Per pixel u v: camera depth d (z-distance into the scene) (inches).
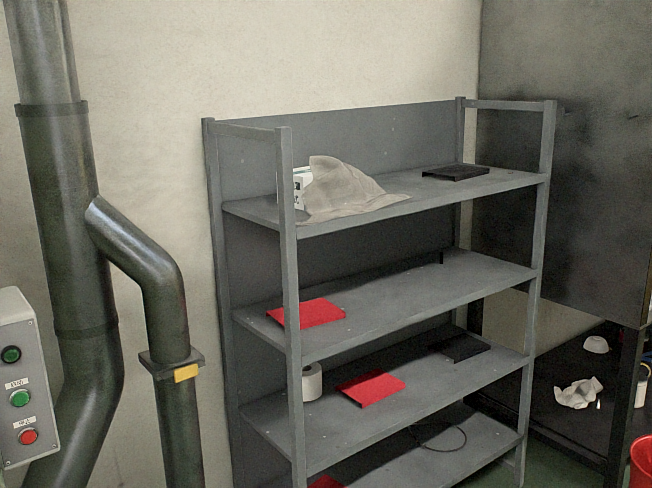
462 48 88.42
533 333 86.56
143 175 63.42
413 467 85.26
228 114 67.82
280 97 71.45
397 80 82.10
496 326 110.43
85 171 49.87
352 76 77.26
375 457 87.65
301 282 78.74
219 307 71.75
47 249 50.58
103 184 61.09
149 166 63.60
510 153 89.25
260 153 70.52
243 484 79.62
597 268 81.56
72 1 55.58
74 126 48.38
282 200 54.93
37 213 50.05
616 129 75.63
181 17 62.08
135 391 68.58
